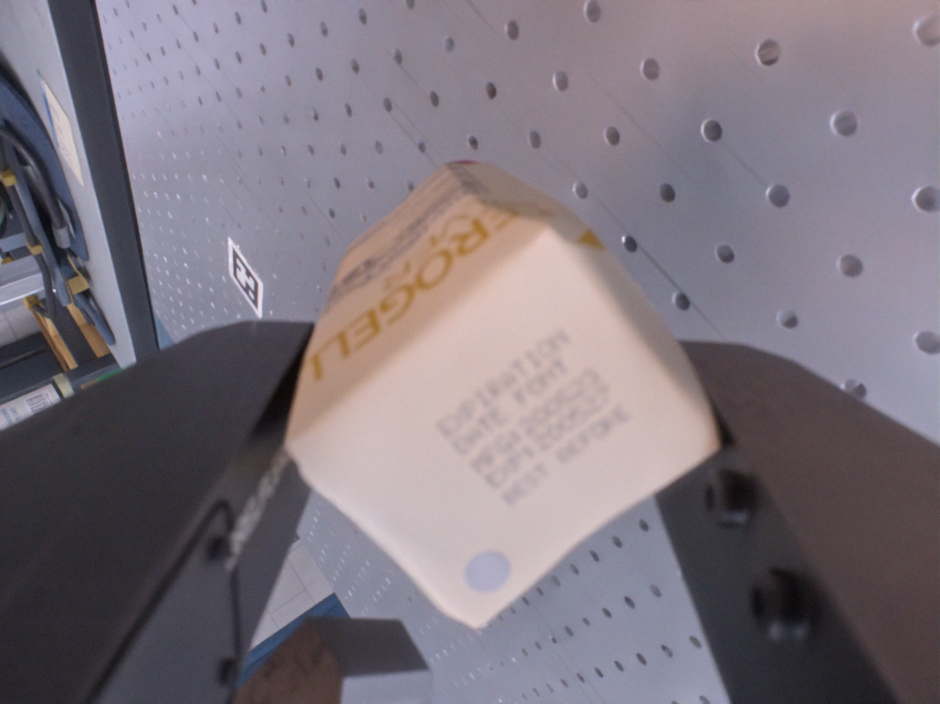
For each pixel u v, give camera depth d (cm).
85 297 132.6
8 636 5.1
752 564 7.3
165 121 57.1
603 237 25.0
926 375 18.3
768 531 7.0
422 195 13.4
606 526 32.8
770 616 6.2
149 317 120.2
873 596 5.8
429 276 8.3
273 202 47.0
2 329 211.8
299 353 9.8
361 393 7.7
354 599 77.0
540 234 7.4
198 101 49.6
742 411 8.6
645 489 8.4
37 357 226.9
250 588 8.1
